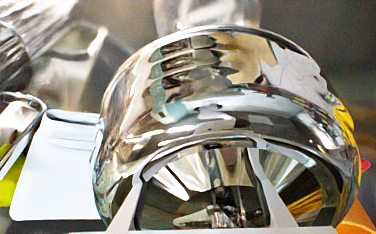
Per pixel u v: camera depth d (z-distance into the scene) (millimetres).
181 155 192
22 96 400
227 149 191
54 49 452
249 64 203
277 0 415
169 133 185
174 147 186
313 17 422
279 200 179
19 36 446
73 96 480
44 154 355
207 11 424
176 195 205
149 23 433
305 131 186
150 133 188
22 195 379
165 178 202
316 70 236
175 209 210
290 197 209
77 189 398
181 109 185
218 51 209
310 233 128
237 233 130
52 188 385
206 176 197
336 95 230
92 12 429
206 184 199
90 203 415
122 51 449
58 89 476
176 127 184
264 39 232
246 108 182
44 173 369
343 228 533
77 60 457
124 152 195
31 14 433
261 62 207
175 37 237
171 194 206
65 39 445
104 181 208
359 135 489
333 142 194
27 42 449
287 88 192
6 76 401
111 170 202
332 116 197
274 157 195
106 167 204
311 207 220
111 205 213
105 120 231
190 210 211
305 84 203
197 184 200
